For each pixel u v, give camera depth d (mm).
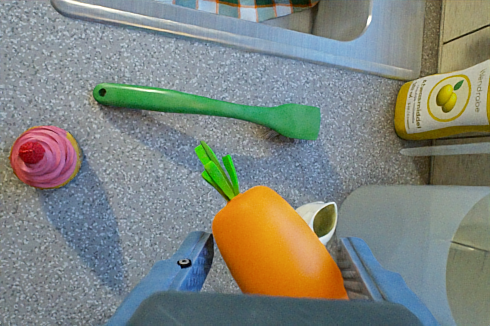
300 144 429
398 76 470
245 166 408
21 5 335
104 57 359
